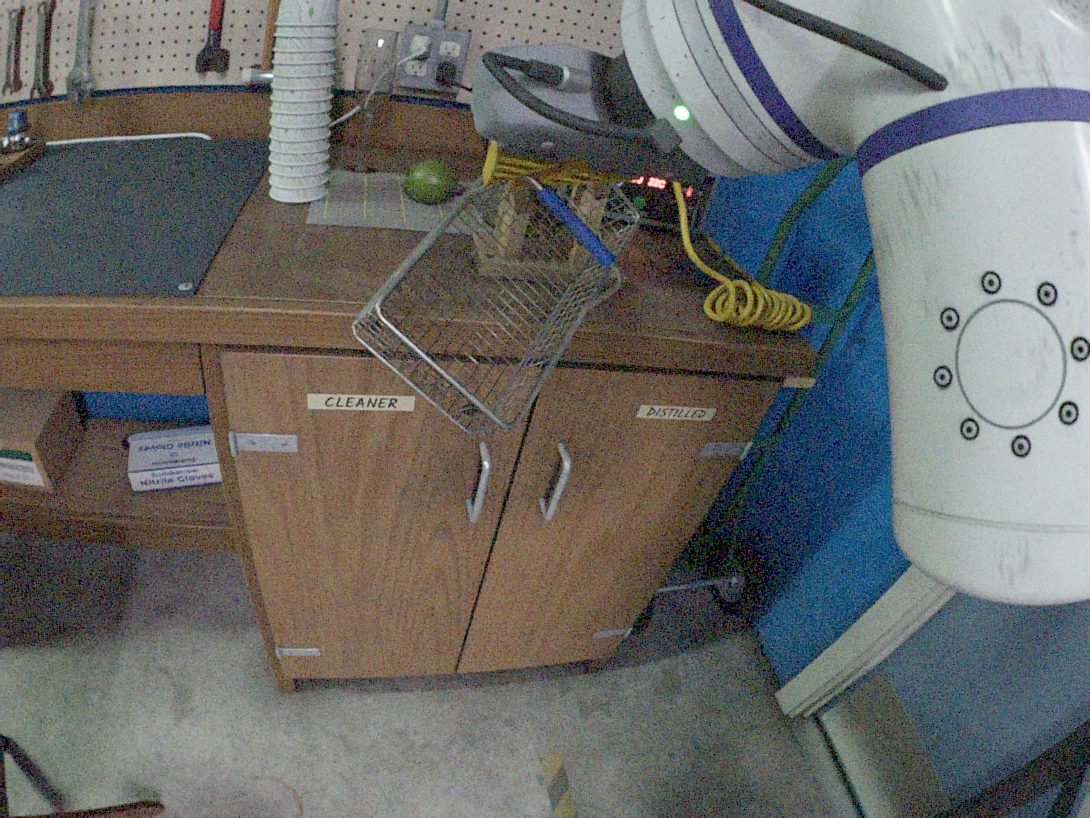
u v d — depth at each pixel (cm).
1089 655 56.4
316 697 101.3
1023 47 7.9
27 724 70.0
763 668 130.0
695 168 27.1
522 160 27.8
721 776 104.6
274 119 60.1
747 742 112.3
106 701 83.1
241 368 51.0
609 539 82.8
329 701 101.5
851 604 107.3
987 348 10.4
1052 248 8.7
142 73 71.7
